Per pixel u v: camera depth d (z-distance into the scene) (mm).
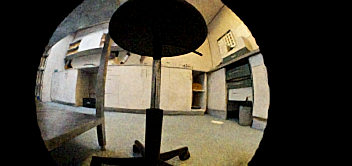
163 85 1685
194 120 1300
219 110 1416
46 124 146
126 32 236
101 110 424
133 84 1677
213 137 636
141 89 1678
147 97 1679
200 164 334
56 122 208
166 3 122
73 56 2149
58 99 1639
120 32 233
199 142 584
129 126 941
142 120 1240
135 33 244
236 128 735
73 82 1653
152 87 265
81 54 2159
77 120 306
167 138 689
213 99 1552
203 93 1810
